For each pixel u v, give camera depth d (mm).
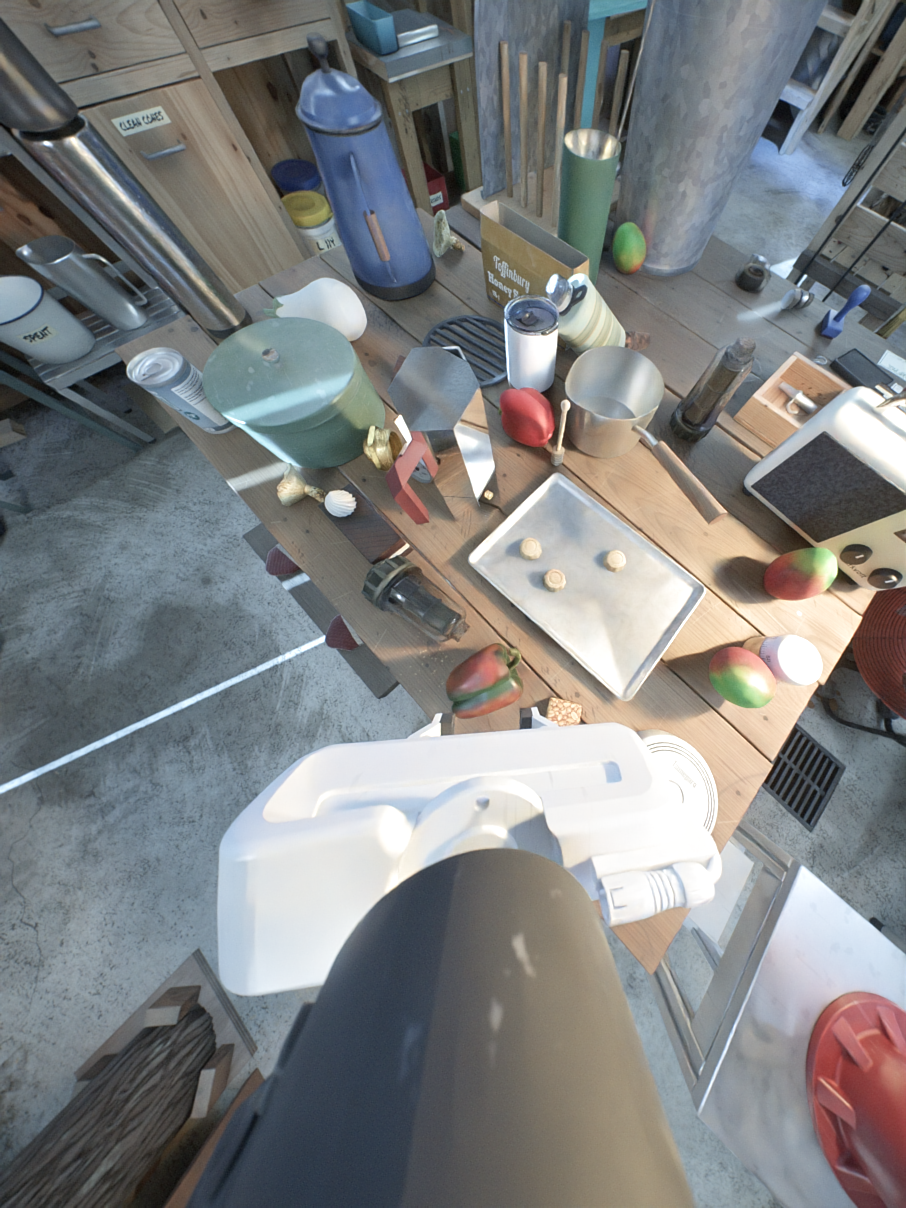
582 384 448
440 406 239
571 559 398
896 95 2512
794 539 431
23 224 1070
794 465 358
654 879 99
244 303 504
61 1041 746
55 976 779
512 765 139
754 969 379
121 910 823
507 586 382
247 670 1017
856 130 2351
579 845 106
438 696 343
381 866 93
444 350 240
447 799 105
